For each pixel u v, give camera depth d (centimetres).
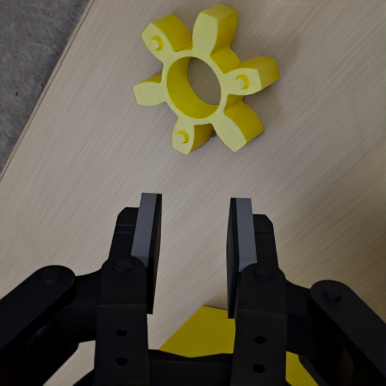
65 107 40.0
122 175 39.9
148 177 38.8
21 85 154.4
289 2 29.5
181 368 15.2
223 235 37.6
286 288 18.5
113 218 41.9
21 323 16.1
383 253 32.5
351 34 28.6
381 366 15.4
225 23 30.4
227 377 15.1
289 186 33.7
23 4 143.1
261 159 33.9
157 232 20.1
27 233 47.5
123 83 36.7
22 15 144.7
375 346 16.0
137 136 37.9
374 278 33.4
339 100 30.3
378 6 27.5
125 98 37.1
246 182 35.1
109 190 41.0
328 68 29.9
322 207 33.2
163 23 32.1
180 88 33.7
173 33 32.1
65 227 44.9
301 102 31.3
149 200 21.2
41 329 17.8
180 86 33.7
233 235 19.8
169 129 36.4
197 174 36.7
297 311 17.7
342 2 28.3
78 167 41.6
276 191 34.3
